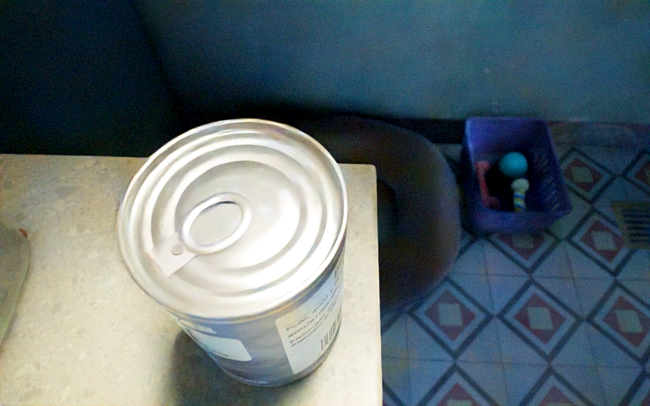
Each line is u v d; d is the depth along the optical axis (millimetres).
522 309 1012
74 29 723
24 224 268
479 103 1135
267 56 1034
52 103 675
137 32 945
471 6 908
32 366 224
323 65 1049
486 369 944
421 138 1071
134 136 944
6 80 580
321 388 218
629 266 1065
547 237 1109
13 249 242
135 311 239
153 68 1029
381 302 885
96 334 233
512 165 1147
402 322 998
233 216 147
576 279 1049
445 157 1244
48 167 291
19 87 604
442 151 1256
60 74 691
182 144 162
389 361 954
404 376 938
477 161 1232
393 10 922
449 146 1265
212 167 158
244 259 138
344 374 221
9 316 238
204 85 1120
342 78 1080
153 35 1000
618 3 887
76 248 259
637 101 1107
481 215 1035
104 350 228
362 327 233
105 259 255
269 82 1101
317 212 147
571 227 1123
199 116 1212
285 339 158
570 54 997
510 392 920
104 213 272
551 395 916
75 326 235
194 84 1119
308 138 160
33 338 232
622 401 908
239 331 138
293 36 985
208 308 131
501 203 1159
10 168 291
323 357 220
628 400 909
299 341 169
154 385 219
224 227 144
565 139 1232
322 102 1151
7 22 579
